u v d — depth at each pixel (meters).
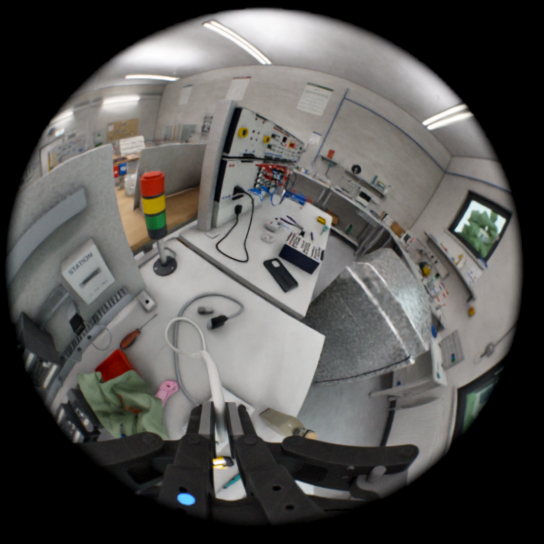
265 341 0.393
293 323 0.458
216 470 0.103
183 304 0.385
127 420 0.094
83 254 0.115
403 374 0.925
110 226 0.171
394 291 0.488
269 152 0.581
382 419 0.714
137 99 1.483
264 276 0.553
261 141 0.472
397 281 0.569
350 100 1.306
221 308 0.419
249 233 0.702
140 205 0.469
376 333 0.539
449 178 0.917
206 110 2.524
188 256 0.502
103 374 0.154
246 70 1.400
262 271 0.567
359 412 0.810
